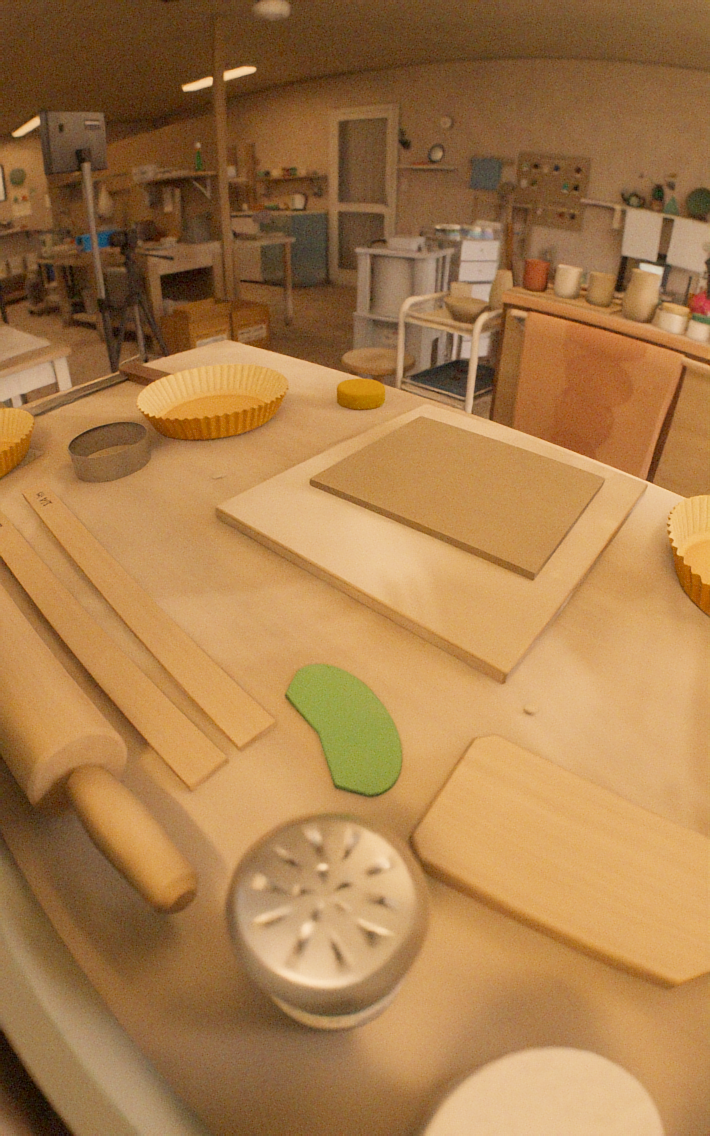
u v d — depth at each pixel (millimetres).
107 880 238
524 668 361
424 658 368
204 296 4077
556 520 468
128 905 229
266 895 152
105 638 364
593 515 492
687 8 1740
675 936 203
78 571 431
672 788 284
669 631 389
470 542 438
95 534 474
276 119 5500
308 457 594
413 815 277
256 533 461
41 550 454
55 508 498
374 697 335
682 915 211
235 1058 178
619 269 4003
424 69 4115
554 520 468
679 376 1388
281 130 5545
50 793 240
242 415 615
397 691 345
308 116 5211
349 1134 154
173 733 306
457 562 430
